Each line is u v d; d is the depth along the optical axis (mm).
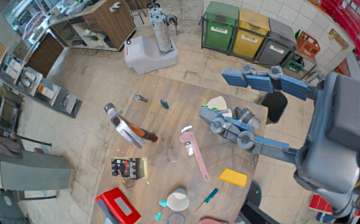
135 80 1753
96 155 1432
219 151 551
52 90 1264
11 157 432
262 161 1231
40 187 713
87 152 1454
